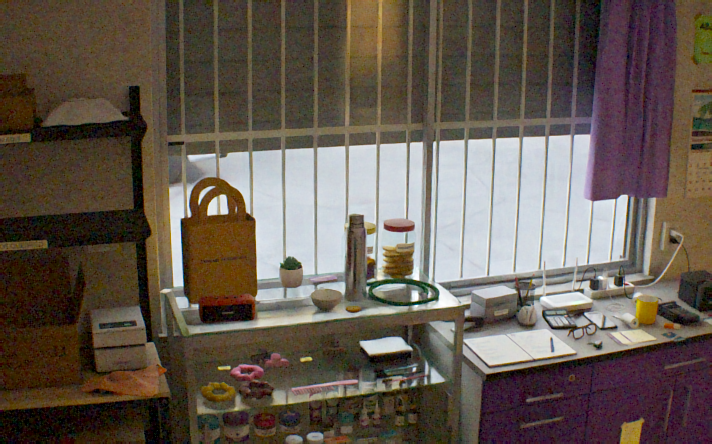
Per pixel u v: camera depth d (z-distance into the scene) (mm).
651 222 3712
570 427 3096
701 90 3620
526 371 2943
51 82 2795
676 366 3142
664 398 3219
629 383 3139
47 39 2758
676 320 3291
